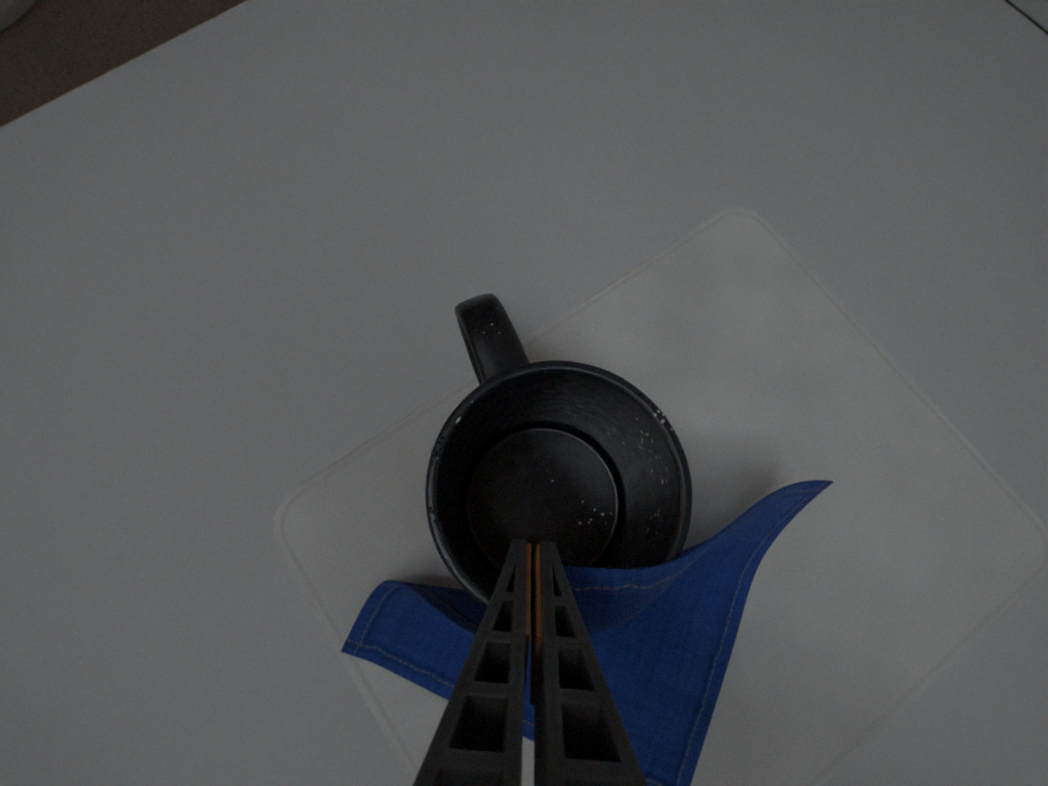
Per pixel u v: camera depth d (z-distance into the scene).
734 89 0.324
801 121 0.319
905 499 0.258
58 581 0.241
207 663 0.234
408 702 0.229
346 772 0.225
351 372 0.271
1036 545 0.254
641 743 0.226
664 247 0.290
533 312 0.282
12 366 0.267
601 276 0.289
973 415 0.274
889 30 0.339
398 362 0.273
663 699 0.230
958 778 0.230
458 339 0.277
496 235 0.293
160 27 1.234
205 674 0.233
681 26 0.336
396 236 0.292
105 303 0.277
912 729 0.235
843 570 0.248
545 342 0.274
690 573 0.241
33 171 0.296
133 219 0.290
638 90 0.322
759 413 0.267
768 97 0.323
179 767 0.224
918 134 0.319
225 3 1.258
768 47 0.333
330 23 0.329
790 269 0.289
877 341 0.279
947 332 0.285
